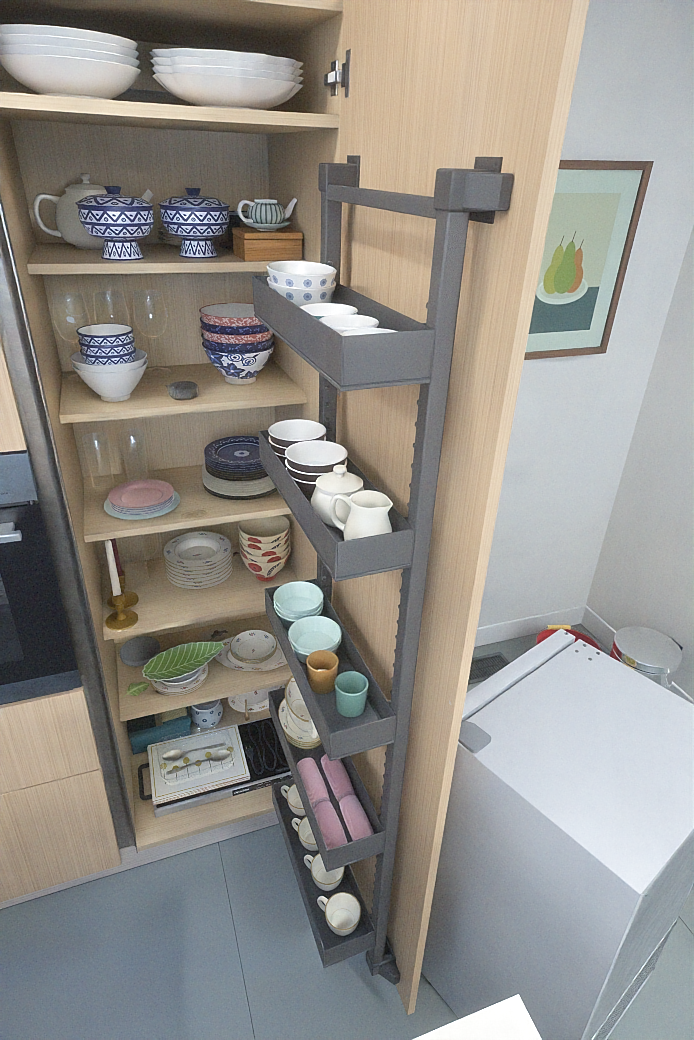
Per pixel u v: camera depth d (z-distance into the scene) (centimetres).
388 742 115.1
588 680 142.0
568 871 112.2
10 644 147.8
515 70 67.0
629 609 267.6
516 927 128.9
